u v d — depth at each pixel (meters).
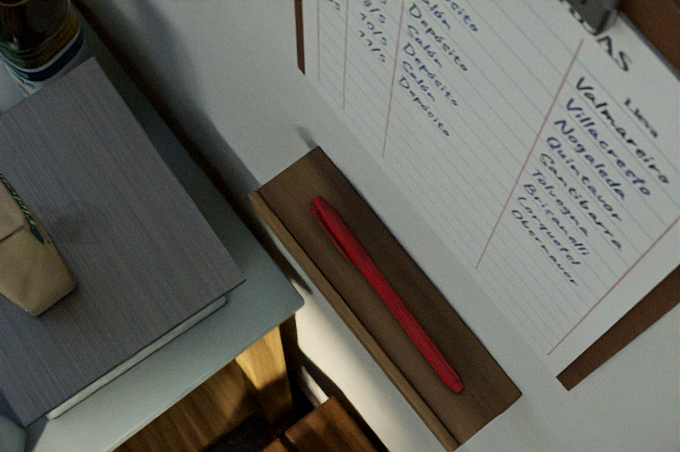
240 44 0.727
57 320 0.932
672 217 0.354
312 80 0.616
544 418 0.666
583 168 0.389
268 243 1.167
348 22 0.504
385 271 0.693
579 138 0.377
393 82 0.504
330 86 0.594
